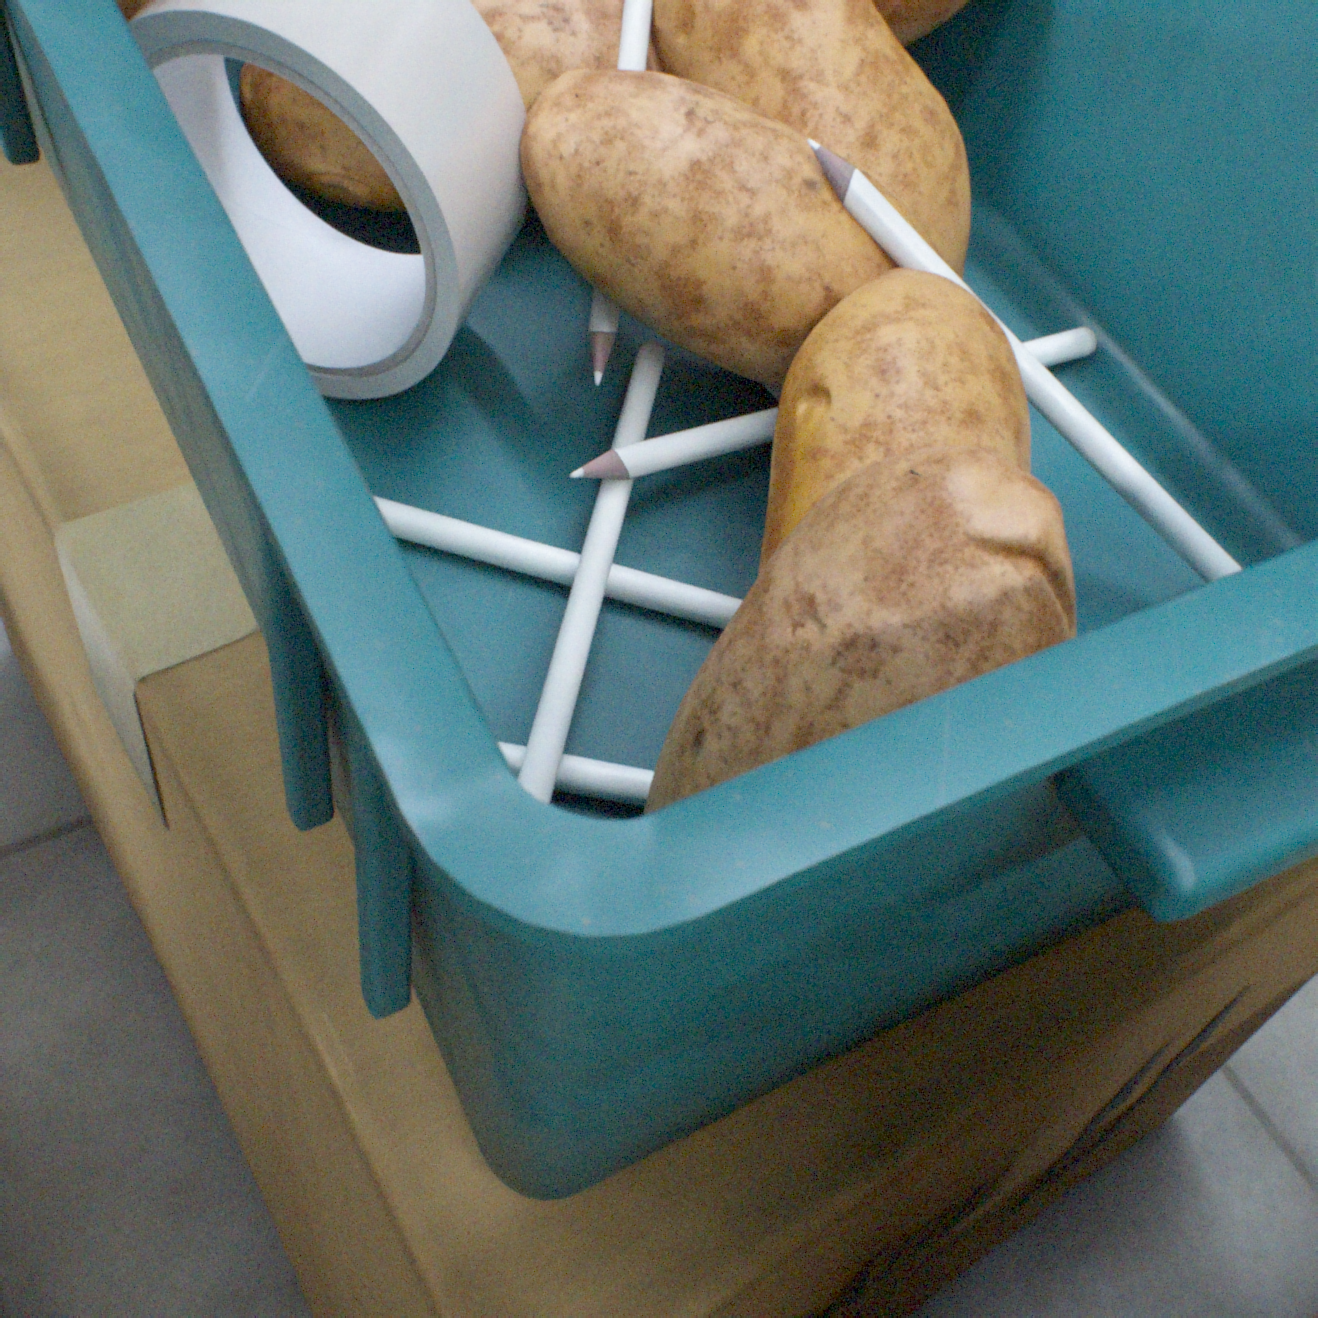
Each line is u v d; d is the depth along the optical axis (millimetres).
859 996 265
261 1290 523
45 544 386
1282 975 458
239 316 192
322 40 320
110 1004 573
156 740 338
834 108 396
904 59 408
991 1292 556
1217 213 402
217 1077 524
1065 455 416
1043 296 454
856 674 248
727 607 358
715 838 156
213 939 384
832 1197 290
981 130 469
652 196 346
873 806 161
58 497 364
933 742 167
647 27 410
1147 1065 415
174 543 360
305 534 172
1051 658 177
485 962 196
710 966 201
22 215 419
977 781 165
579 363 411
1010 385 330
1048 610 249
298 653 244
